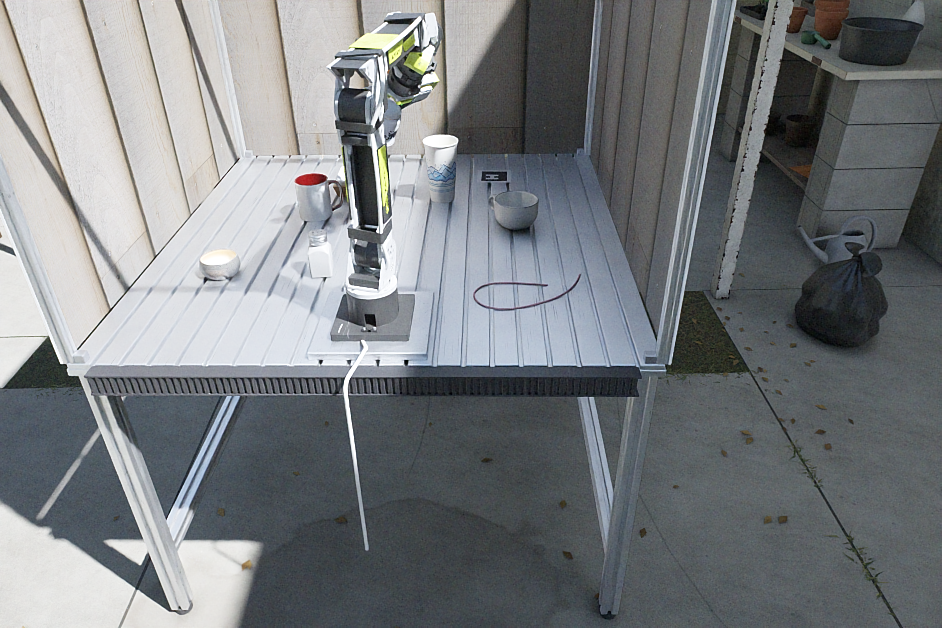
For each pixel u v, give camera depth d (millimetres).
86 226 1308
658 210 1273
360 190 1221
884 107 2818
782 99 3913
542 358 1231
